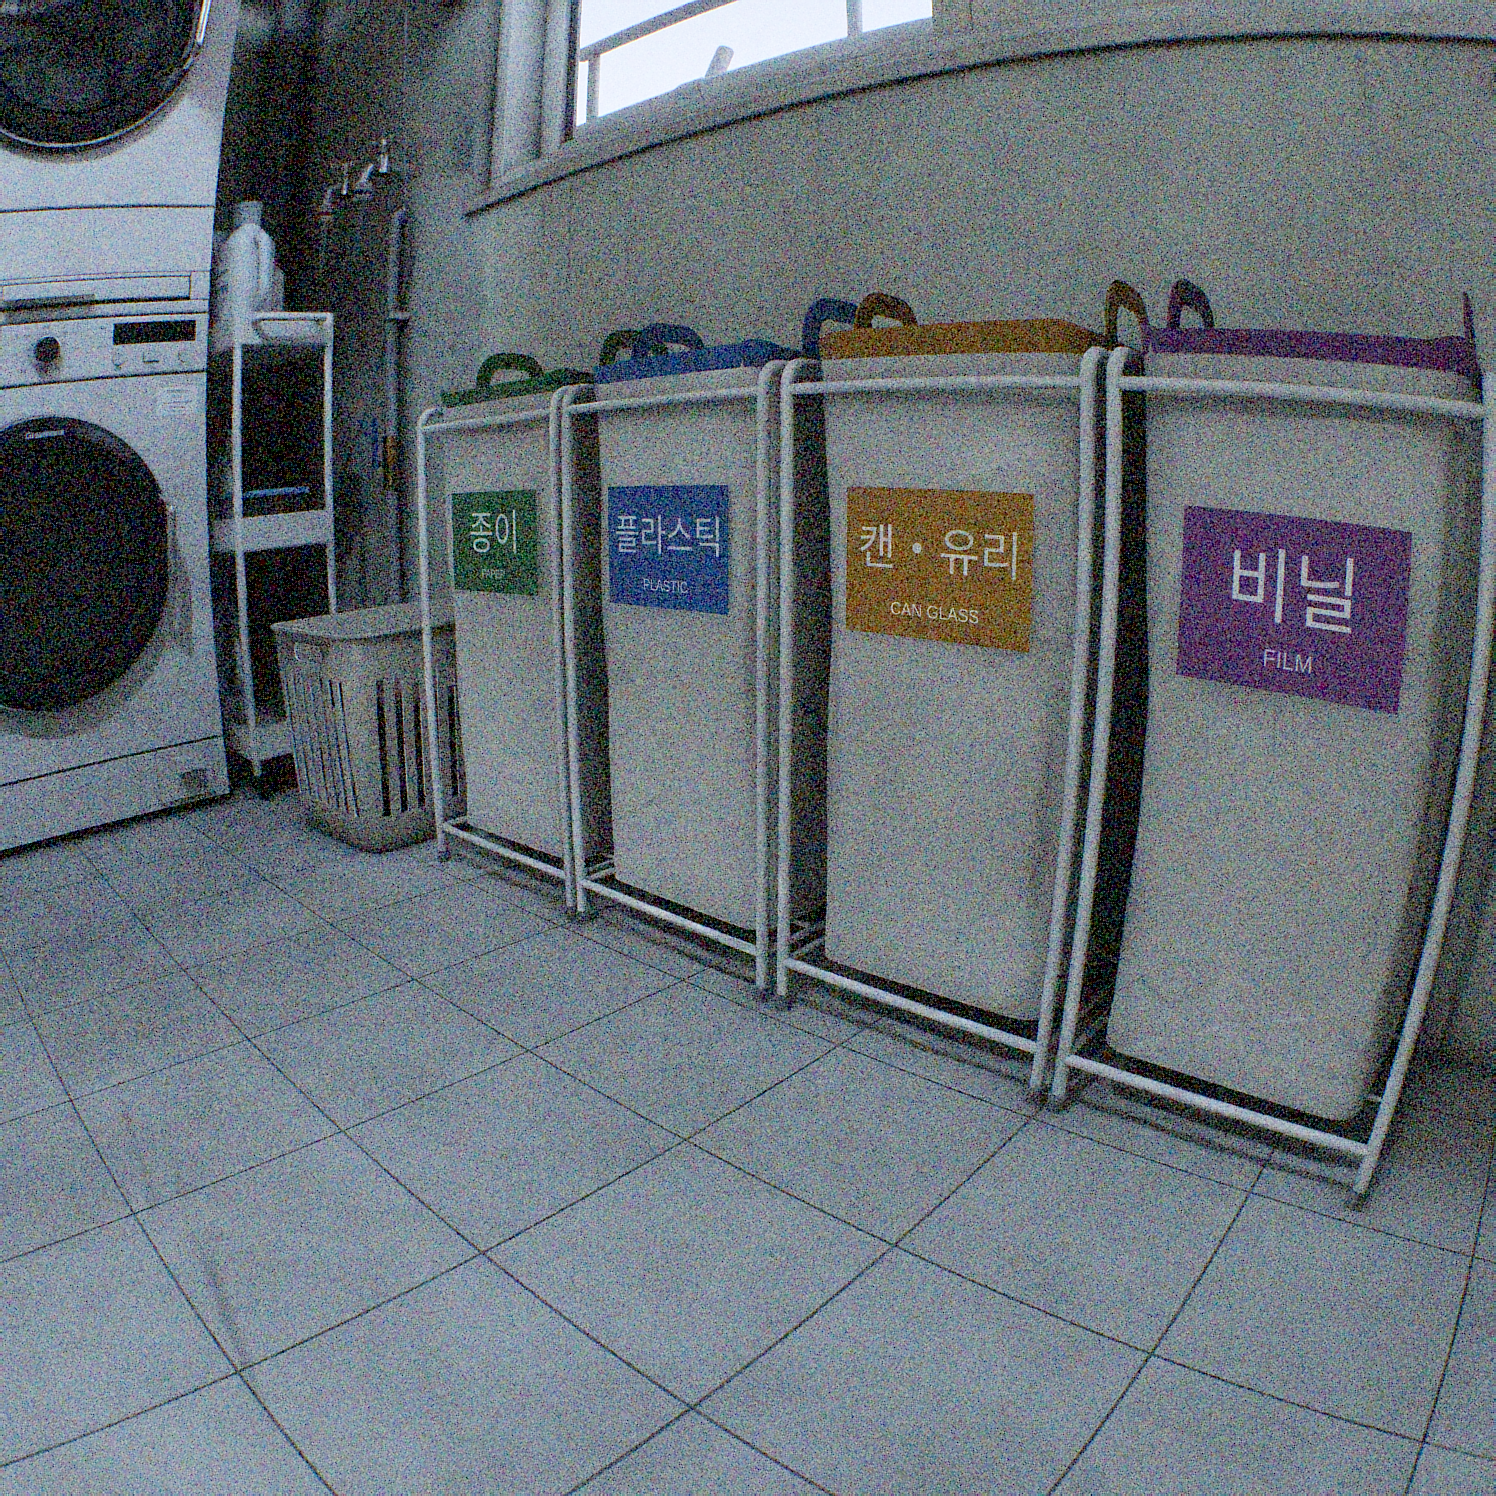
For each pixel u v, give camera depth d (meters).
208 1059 0.859
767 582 0.912
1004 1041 0.837
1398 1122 0.732
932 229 1.027
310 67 1.875
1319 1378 0.482
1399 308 0.723
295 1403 0.487
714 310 1.254
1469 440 0.526
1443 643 0.568
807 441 0.948
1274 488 0.622
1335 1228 0.619
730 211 1.201
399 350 1.758
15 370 1.186
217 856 1.383
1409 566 0.560
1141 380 0.649
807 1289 0.621
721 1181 0.738
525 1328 0.578
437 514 1.756
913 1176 0.739
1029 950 0.841
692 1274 0.636
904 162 1.025
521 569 1.170
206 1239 0.620
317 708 1.404
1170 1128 0.774
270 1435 0.458
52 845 1.399
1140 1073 0.860
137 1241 0.602
